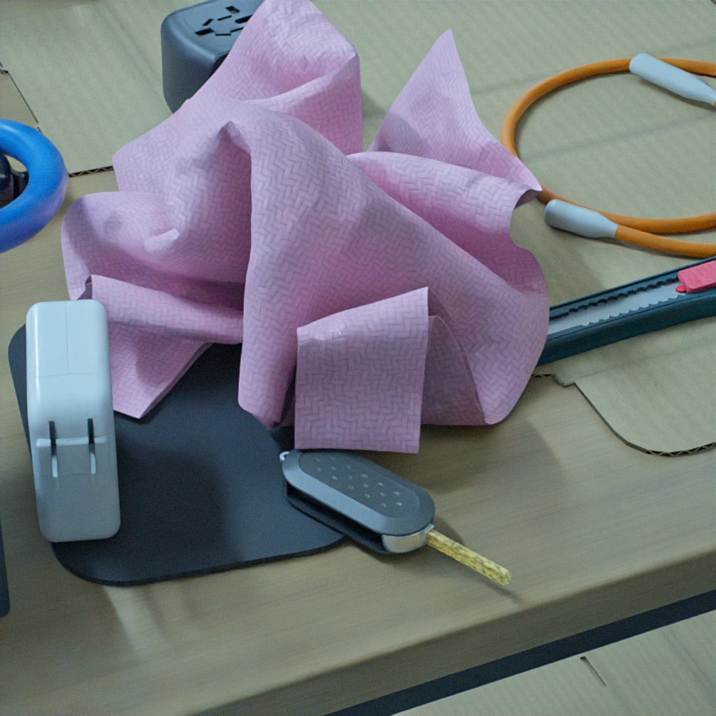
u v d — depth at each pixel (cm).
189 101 84.7
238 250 81.8
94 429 73.2
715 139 100.4
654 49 107.0
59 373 74.0
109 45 105.6
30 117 100.7
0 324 88.0
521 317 84.2
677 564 78.2
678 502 80.6
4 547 77.5
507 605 75.9
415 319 77.4
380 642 74.3
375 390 78.6
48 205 84.2
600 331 86.8
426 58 93.3
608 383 85.6
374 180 85.4
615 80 104.4
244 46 92.8
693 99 102.4
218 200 80.2
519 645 77.0
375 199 80.2
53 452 73.5
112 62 104.3
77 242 88.7
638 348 87.5
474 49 106.4
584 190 96.7
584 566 77.6
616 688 154.7
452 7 109.7
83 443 73.2
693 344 87.9
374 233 80.0
